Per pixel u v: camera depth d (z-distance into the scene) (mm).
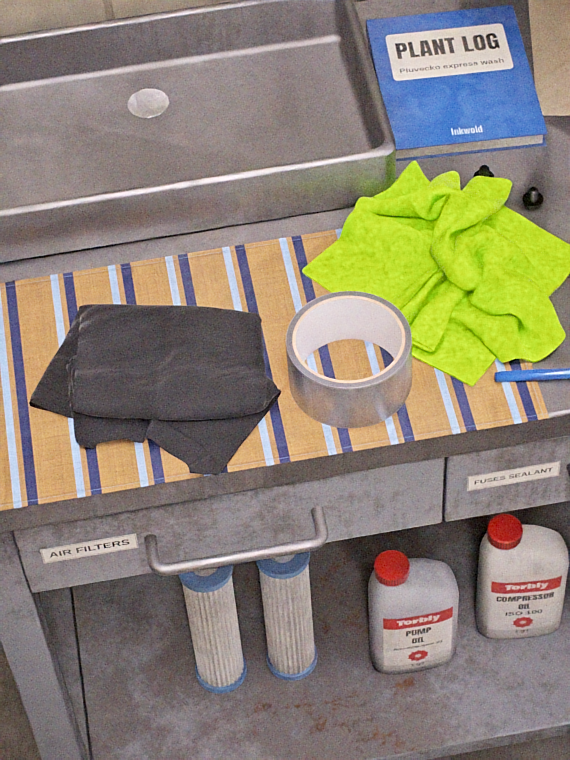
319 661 2264
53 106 1910
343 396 1601
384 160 1761
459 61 1905
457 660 2255
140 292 1752
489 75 1890
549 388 1657
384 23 1947
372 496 1714
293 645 2187
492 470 1714
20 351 1714
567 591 2308
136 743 2206
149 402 1630
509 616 2221
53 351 1712
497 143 1842
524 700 2216
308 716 2217
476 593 2257
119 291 1754
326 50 1943
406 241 1754
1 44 1885
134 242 1794
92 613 2322
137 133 1879
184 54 1938
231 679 2232
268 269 1762
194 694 2244
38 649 1846
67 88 1926
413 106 1867
